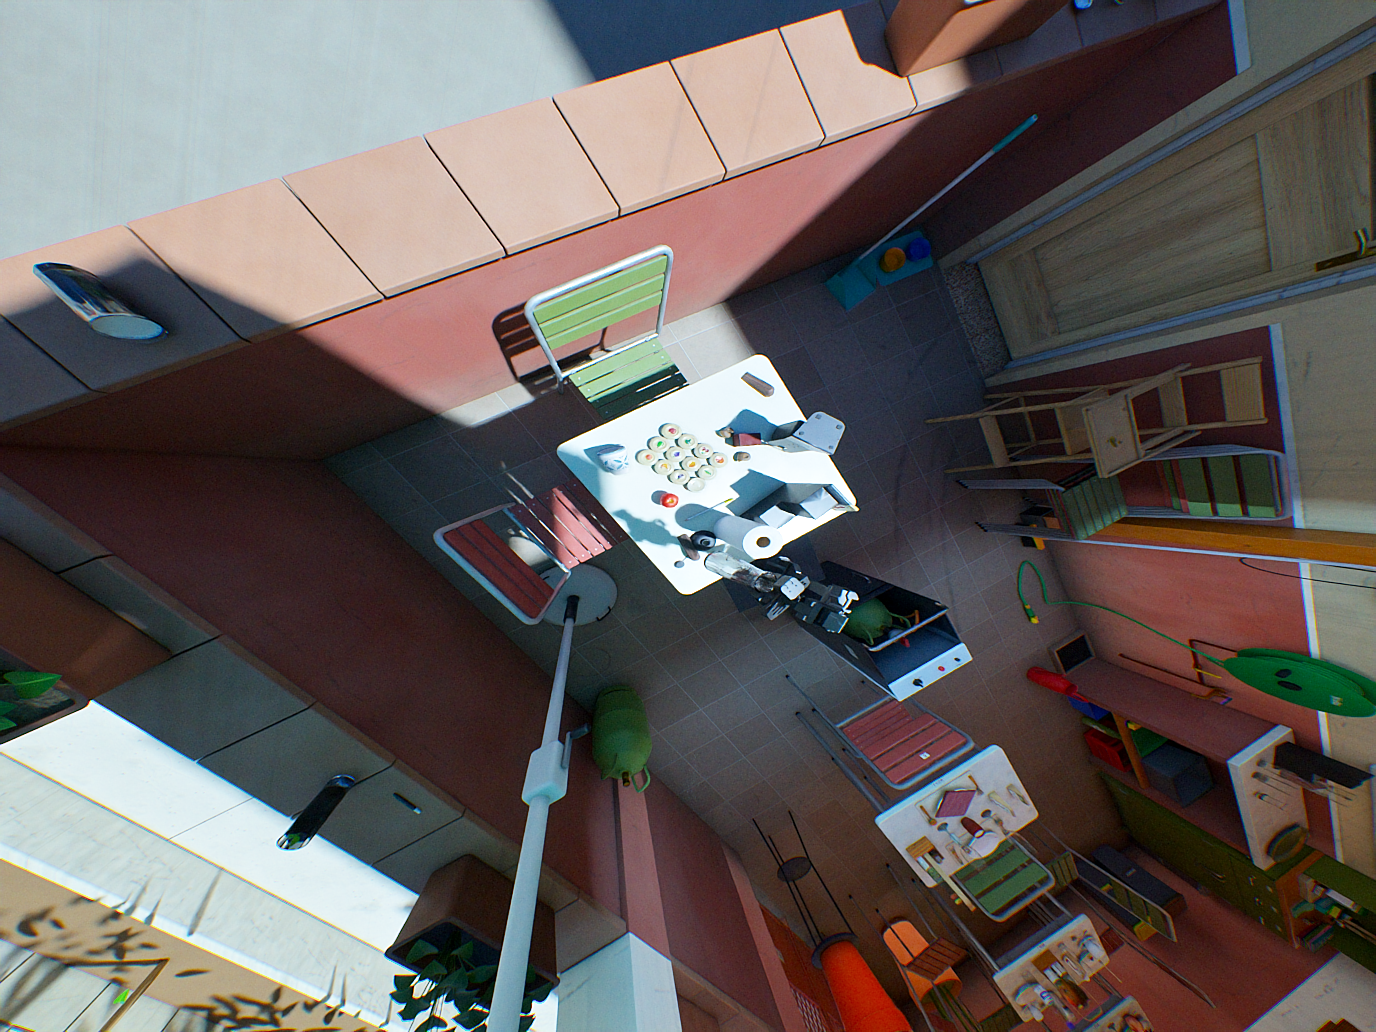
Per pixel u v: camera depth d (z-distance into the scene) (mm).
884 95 826
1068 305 1784
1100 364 1655
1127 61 1107
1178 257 1435
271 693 788
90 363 627
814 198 1107
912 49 774
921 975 2386
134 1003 1538
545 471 1691
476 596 1731
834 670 2292
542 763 720
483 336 1067
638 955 1101
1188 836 2684
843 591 902
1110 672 2653
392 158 662
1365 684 1598
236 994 1655
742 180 868
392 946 790
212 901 1628
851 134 848
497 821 1037
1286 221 1210
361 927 1929
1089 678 2673
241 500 1048
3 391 611
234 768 800
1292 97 1081
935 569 2313
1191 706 2280
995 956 3221
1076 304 1759
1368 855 2117
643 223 866
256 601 889
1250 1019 2546
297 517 1181
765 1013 1478
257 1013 1694
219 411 876
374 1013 1805
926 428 2097
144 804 1594
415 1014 726
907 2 736
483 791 1066
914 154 1106
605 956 1103
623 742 1556
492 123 683
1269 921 2580
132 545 754
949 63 843
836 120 814
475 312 929
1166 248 1444
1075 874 2533
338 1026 1799
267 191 634
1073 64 993
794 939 2497
